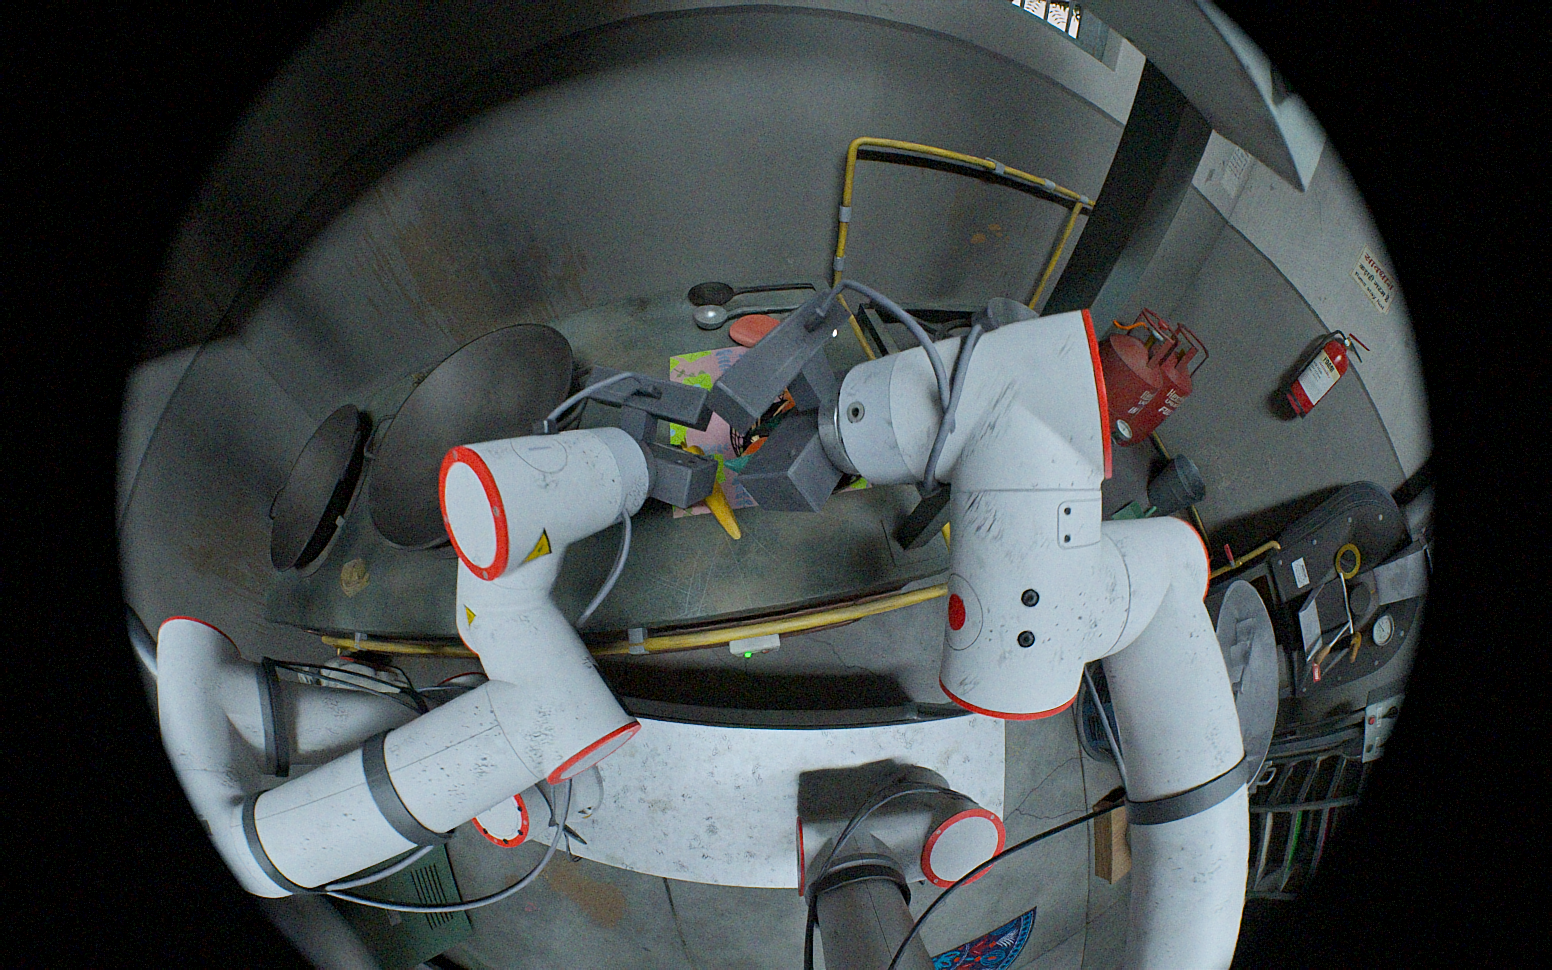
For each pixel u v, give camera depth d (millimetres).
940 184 695
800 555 546
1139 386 978
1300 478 449
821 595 518
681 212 712
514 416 750
